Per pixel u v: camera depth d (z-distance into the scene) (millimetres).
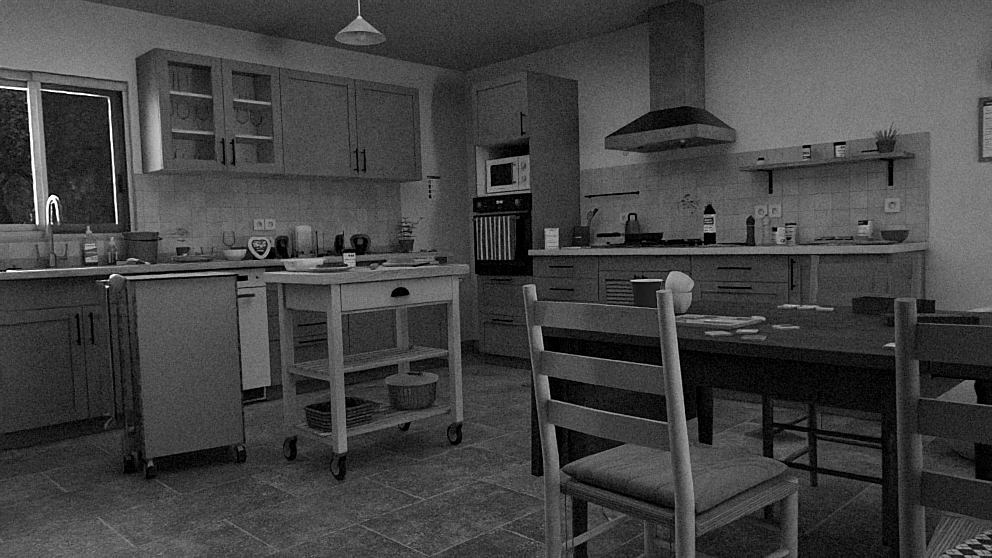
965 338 983
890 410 1491
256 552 2385
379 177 5505
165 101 4389
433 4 4637
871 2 4126
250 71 4764
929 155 3972
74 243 4358
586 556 2142
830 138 4334
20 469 3375
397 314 3793
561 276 5129
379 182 5891
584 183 5647
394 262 3528
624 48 5316
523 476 3061
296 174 5019
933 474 1052
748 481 1537
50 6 4247
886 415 1497
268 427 4011
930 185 3978
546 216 5415
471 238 6615
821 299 2779
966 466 3017
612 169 5451
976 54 3788
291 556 2346
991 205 3786
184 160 4478
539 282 5280
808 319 2040
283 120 4937
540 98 5337
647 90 5203
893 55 4064
